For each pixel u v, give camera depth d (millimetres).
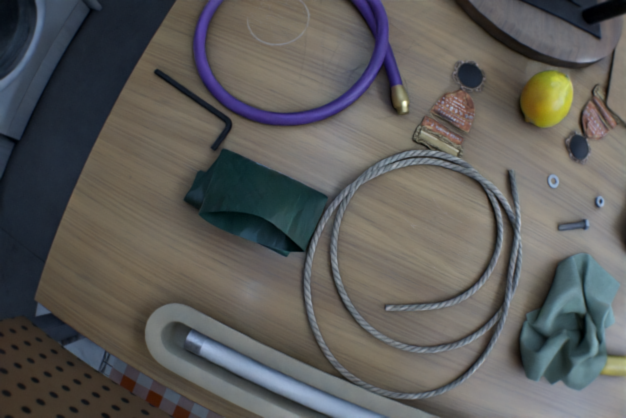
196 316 427
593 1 448
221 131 475
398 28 485
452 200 466
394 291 458
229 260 462
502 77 480
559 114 420
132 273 461
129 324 456
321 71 480
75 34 1437
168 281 460
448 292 457
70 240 465
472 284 458
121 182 470
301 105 477
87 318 456
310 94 478
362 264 461
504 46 483
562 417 440
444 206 466
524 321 453
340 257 462
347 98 460
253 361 429
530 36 449
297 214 427
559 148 471
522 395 445
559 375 427
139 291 459
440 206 466
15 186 1383
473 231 463
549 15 451
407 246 462
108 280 460
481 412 444
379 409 417
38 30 1148
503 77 480
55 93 1414
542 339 450
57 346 414
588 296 434
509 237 462
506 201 457
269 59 482
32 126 1404
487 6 452
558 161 470
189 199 448
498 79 479
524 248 461
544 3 446
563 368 423
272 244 444
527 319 449
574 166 469
